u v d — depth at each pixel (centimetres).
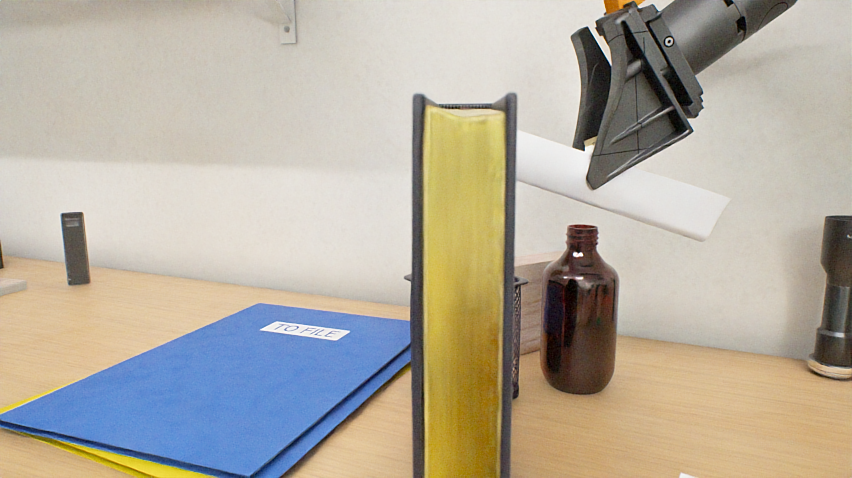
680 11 47.5
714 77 61.3
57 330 69.9
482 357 26.9
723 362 60.0
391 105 76.1
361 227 80.7
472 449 27.9
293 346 60.9
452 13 71.0
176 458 41.0
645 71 46.4
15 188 107.7
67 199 102.9
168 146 92.0
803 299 61.4
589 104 52.0
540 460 42.7
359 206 80.3
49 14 97.4
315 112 80.7
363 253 81.3
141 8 89.7
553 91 67.8
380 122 77.1
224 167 88.4
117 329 70.1
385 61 75.4
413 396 26.7
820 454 43.8
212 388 51.5
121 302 80.5
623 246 67.5
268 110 83.7
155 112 91.9
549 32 67.0
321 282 84.8
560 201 69.5
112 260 101.0
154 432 44.4
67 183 102.2
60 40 97.4
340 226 82.0
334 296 84.3
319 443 45.0
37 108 102.1
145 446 42.5
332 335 63.9
